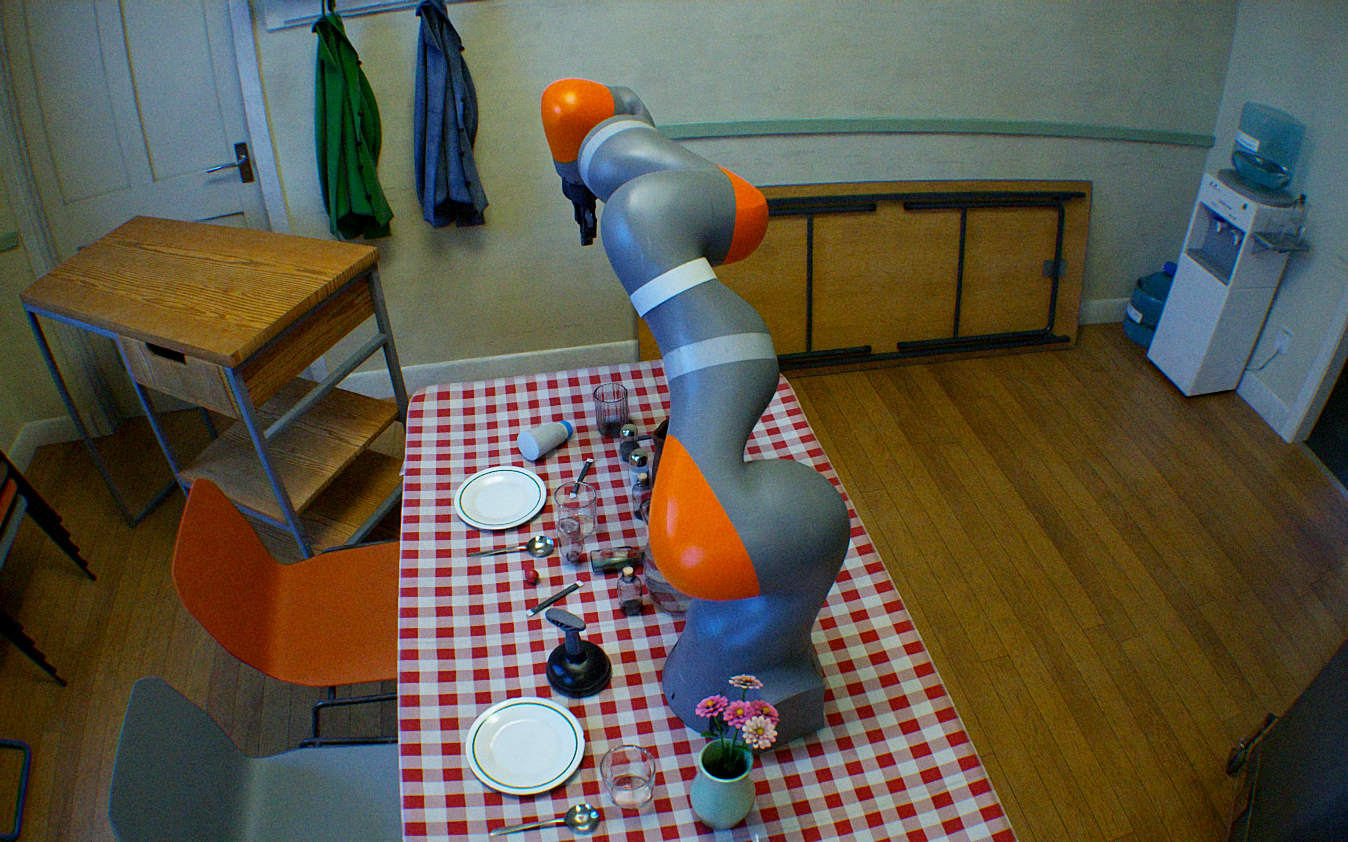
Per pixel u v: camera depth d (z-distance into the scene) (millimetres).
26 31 1811
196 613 1342
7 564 2208
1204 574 2304
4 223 2140
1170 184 3089
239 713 1892
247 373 1608
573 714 1195
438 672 1235
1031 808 1730
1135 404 3016
